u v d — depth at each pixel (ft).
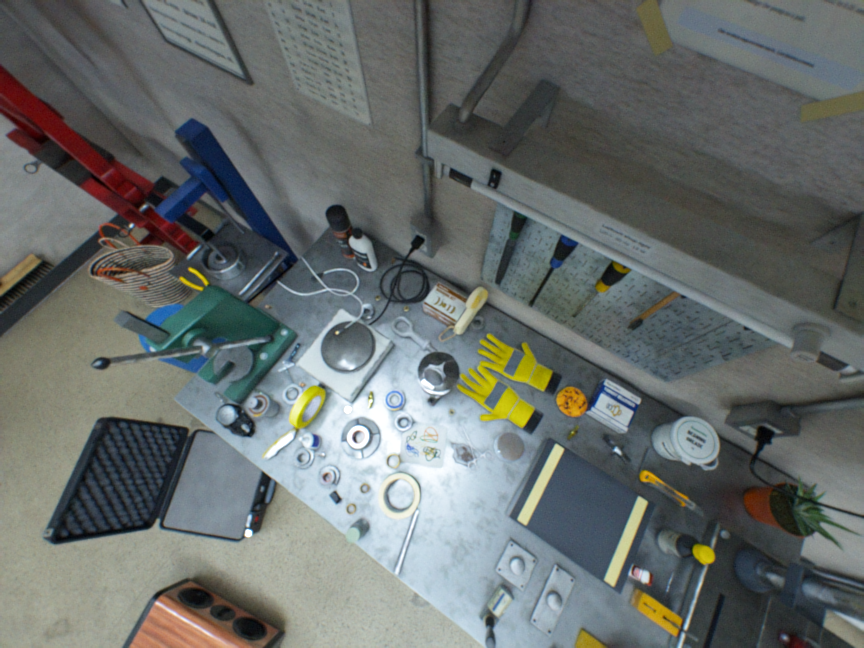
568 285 2.766
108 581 5.416
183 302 7.075
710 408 3.038
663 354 2.562
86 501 4.337
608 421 3.216
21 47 5.248
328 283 3.878
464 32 1.652
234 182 3.923
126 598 5.337
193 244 5.813
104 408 6.344
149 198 3.732
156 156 6.746
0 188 5.813
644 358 2.877
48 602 5.326
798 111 1.230
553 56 1.523
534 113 1.546
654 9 1.222
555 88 1.601
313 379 3.501
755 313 1.348
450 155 1.580
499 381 3.411
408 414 3.301
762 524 3.029
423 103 2.034
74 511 4.227
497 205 2.389
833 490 2.993
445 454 3.246
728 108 1.332
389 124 2.436
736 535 2.910
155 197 3.736
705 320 2.171
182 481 5.372
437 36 1.741
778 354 2.146
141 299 6.790
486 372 3.473
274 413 3.345
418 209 3.095
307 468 3.211
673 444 2.935
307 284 3.875
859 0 0.978
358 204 3.657
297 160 3.631
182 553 5.540
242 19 2.415
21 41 5.219
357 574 5.426
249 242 4.694
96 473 4.411
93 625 5.223
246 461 5.459
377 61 2.065
